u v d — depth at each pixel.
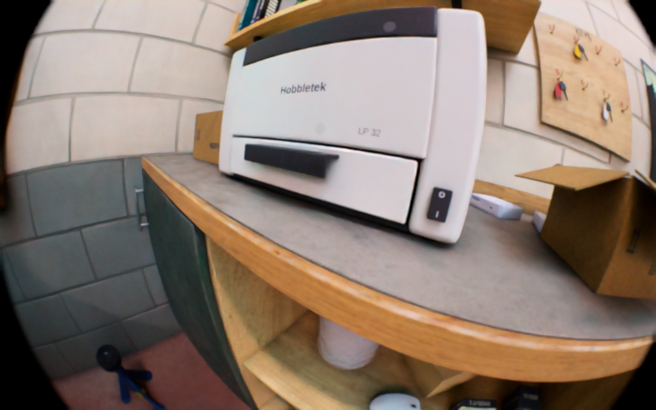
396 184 0.194
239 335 0.330
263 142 0.280
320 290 0.128
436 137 0.170
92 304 0.309
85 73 0.210
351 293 0.116
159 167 0.372
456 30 0.138
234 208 0.216
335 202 0.231
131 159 0.474
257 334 0.379
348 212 0.238
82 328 0.224
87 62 0.198
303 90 0.235
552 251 0.185
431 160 0.175
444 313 0.099
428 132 0.174
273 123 0.268
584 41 0.185
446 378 0.268
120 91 0.363
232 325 0.311
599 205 0.103
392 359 0.414
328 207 0.252
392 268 0.145
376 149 0.202
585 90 0.248
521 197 0.435
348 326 0.121
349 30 0.193
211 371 0.574
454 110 0.157
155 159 0.474
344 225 0.218
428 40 0.154
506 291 0.114
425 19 0.150
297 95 0.241
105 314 0.357
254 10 0.601
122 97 0.378
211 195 0.246
